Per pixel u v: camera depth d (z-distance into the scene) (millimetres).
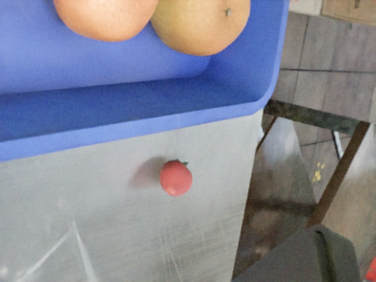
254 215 2124
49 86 369
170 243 517
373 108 3339
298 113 2070
